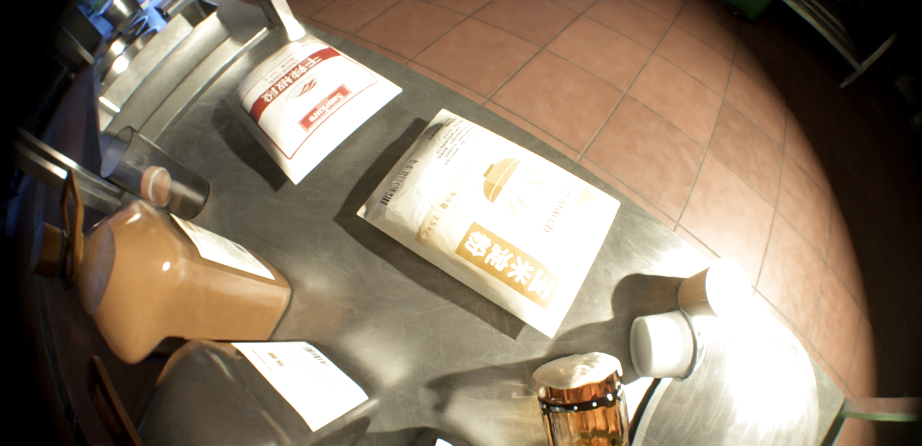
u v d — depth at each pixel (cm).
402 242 40.1
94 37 132.3
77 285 61.5
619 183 68.1
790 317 56.8
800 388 29.9
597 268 42.0
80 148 84.3
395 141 48.7
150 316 18.9
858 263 59.9
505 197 37.7
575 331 39.5
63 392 51.0
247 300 31.9
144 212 20.9
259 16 65.1
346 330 39.9
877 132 81.1
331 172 47.3
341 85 43.8
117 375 53.3
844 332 53.8
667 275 41.4
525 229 36.4
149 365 55.1
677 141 72.0
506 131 49.0
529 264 35.3
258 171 48.0
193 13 62.0
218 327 28.5
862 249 61.3
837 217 65.1
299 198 46.0
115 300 16.2
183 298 22.4
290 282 41.9
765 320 37.6
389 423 36.2
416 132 49.2
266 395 19.2
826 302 57.1
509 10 88.6
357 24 88.4
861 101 87.8
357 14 90.5
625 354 38.3
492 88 77.0
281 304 38.8
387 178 42.9
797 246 62.5
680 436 31.5
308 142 42.9
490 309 40.6
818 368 35.0
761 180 68.7
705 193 67.3
